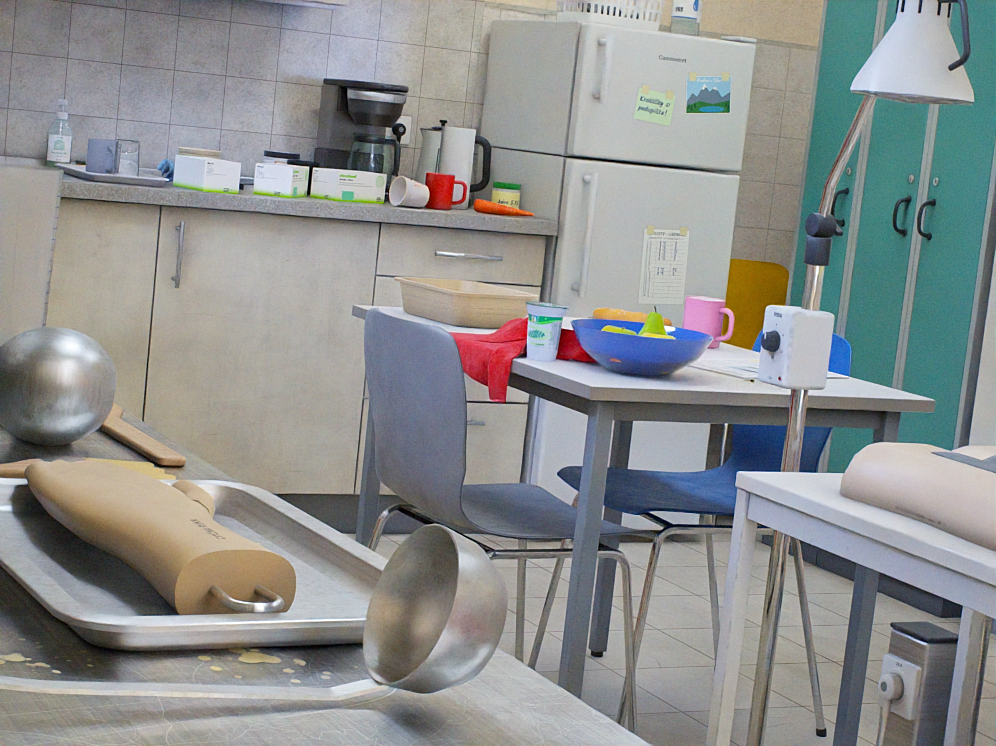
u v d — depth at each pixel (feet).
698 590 17.084
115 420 5.216
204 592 3.309
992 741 13.484
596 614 14.527
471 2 19.334
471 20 19.365
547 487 18.214
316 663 3.242
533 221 17.764
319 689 3.046
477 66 19.472
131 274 16.355
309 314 17.105
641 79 17.960
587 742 2.977
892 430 11.639
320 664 3.238
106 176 16.263
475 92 19.508
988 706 14.359
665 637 15.351
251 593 3.350
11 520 3.990
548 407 18.088
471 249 17.688
